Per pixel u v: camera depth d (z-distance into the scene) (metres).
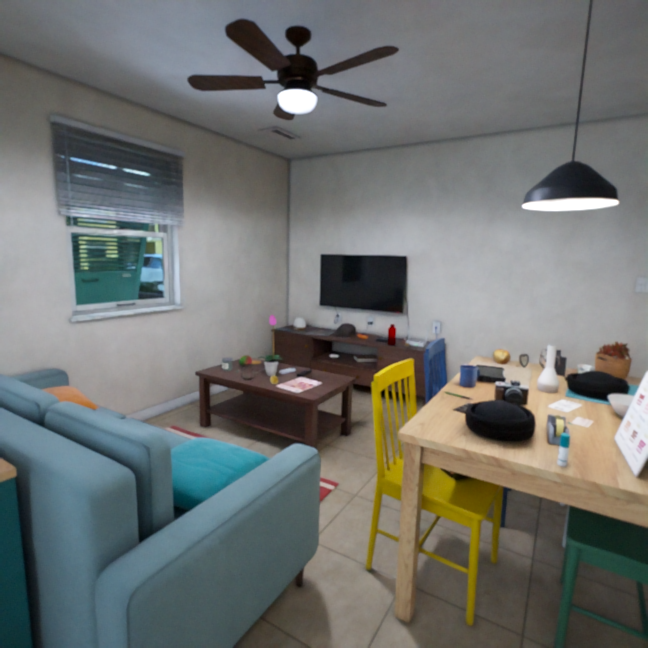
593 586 1.719
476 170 3.609
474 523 1.465
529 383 2.035
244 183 4.042
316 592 1.655
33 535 1.112
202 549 1.098
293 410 3.232
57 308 2.675
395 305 4.039
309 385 2.863
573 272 3.321
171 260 3.493
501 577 1.757
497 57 2.193
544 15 1.810
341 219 4.363
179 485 1.452
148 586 0.962
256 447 2.894
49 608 1.119
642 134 2.992
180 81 2.594
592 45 2.050
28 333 2.545
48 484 1.034
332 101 2.867
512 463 1.240
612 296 3.205
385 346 3.785
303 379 3.000
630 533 1.369
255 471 1.432
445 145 3.719
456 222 3.751
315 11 1.821
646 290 3.085
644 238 3.059
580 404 1.749
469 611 1.514
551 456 1.275
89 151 2.720
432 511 1.571
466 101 2.810
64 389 2.348
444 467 1.396
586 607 1.614
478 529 1.464
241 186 4.011
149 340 3.295
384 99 2.809
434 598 1.639
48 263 2.602
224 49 2.177
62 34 2.064
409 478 1.449
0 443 1.194
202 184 3.595
